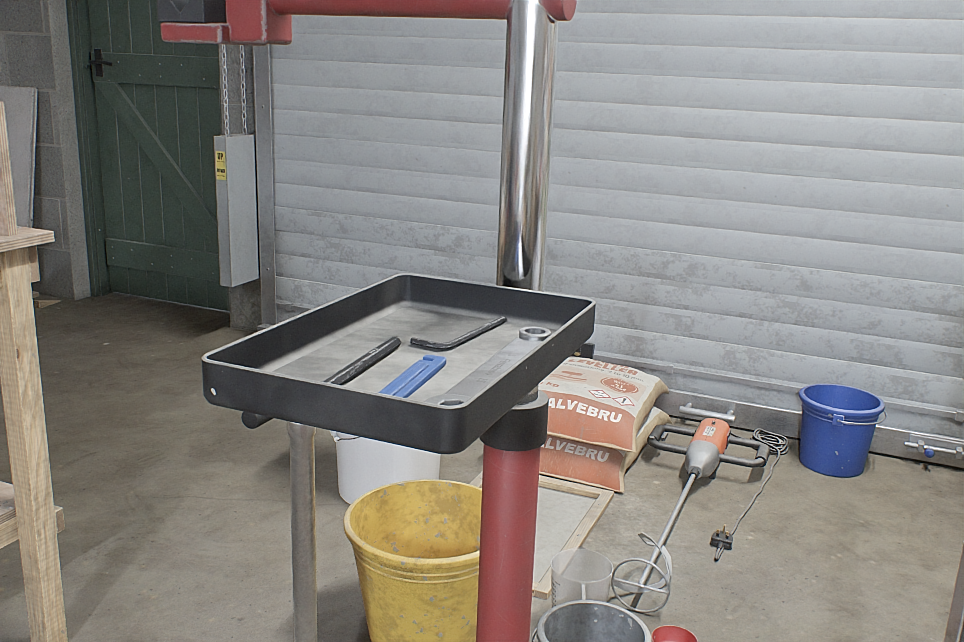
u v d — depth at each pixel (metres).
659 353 2.961
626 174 2.880
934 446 2.677
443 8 0.746
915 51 2.504
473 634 1.743
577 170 2.940
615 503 2.395
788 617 1.929
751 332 2.836
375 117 3.191
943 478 2.616
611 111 2.860
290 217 3.408
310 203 3.369
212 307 3.981
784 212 2.721
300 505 1.341
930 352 2.647
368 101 3.184
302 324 0.666
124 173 3.994
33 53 3.805
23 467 1.613
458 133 3.081
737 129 2.725
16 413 1.586
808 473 2.615
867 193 2.619
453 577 1.645
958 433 2.662
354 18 3.139
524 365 0.588
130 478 2.431
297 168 3.354
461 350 0.688
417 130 3.138
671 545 2.198
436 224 3.189
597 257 2.974
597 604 1.691
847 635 1.876
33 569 1.670
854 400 2.700
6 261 1.507
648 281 2.927
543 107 0.736
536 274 0.776
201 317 3.879
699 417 2.943
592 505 2.380
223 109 3.499
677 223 2.857
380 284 0.766
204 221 3.858
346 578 2.010
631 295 2.960
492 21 2.950
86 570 2.003
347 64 3.184
